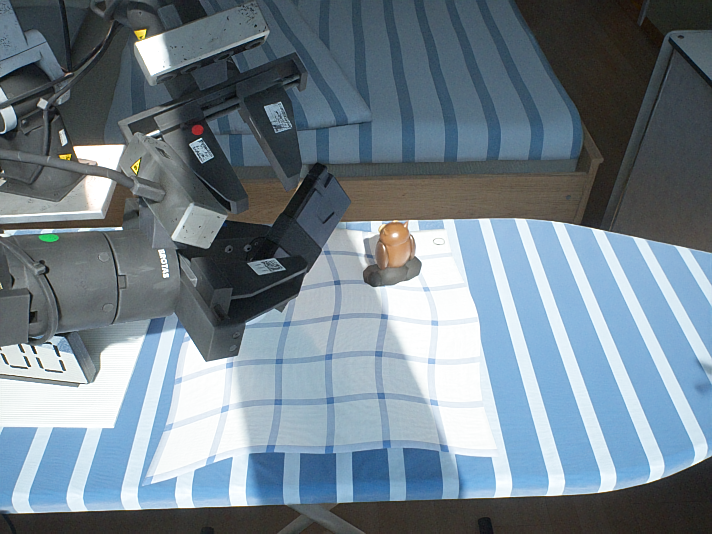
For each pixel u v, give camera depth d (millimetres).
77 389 592
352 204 1711
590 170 1659
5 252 327
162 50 415
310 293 687
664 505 1421
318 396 589
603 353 626
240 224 457
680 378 603
